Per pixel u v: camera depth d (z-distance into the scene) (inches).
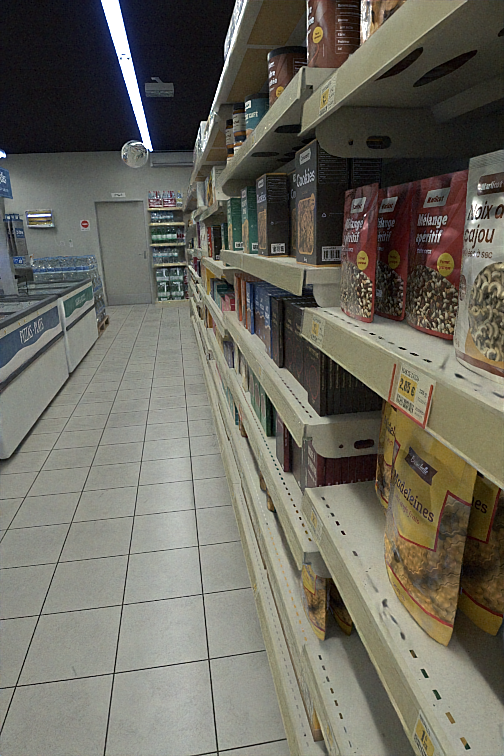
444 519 18.10
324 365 31.88
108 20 127.47
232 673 56.45
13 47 151.87
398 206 22.88
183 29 145.91
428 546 19.08
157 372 187.09
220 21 141.32
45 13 130.00
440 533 18.37
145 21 139.01
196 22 141.34
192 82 198.29
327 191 28.74
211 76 191.65
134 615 65.91
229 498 95.37
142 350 225.04
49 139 294.25
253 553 70.56
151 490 99.33
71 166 343.46
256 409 60.99
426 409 14.56
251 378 63.33
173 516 89.73
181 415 140.93
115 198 354.90
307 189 30.49
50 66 171.23
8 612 66.73
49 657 59.15
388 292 24.23
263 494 63.61
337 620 41.17
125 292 380.24
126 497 96.87
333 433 32.08
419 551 19.63
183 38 152.80
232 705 52.38
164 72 184.50
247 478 67.82
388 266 23.91
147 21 139.08
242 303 66.10
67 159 341.65
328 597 39.04
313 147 28.45
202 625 63.88
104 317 288.97
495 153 13.53
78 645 60.97
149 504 94.06
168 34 149.14
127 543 82.01
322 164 28.23
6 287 165.92
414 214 21.45
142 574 74.19
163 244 350.61
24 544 82.27
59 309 175.44
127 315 331.36
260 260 42.53
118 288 378.43
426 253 19.95
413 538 19.91
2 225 159.92
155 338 251.12
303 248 32.65
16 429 117.71
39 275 244.83
